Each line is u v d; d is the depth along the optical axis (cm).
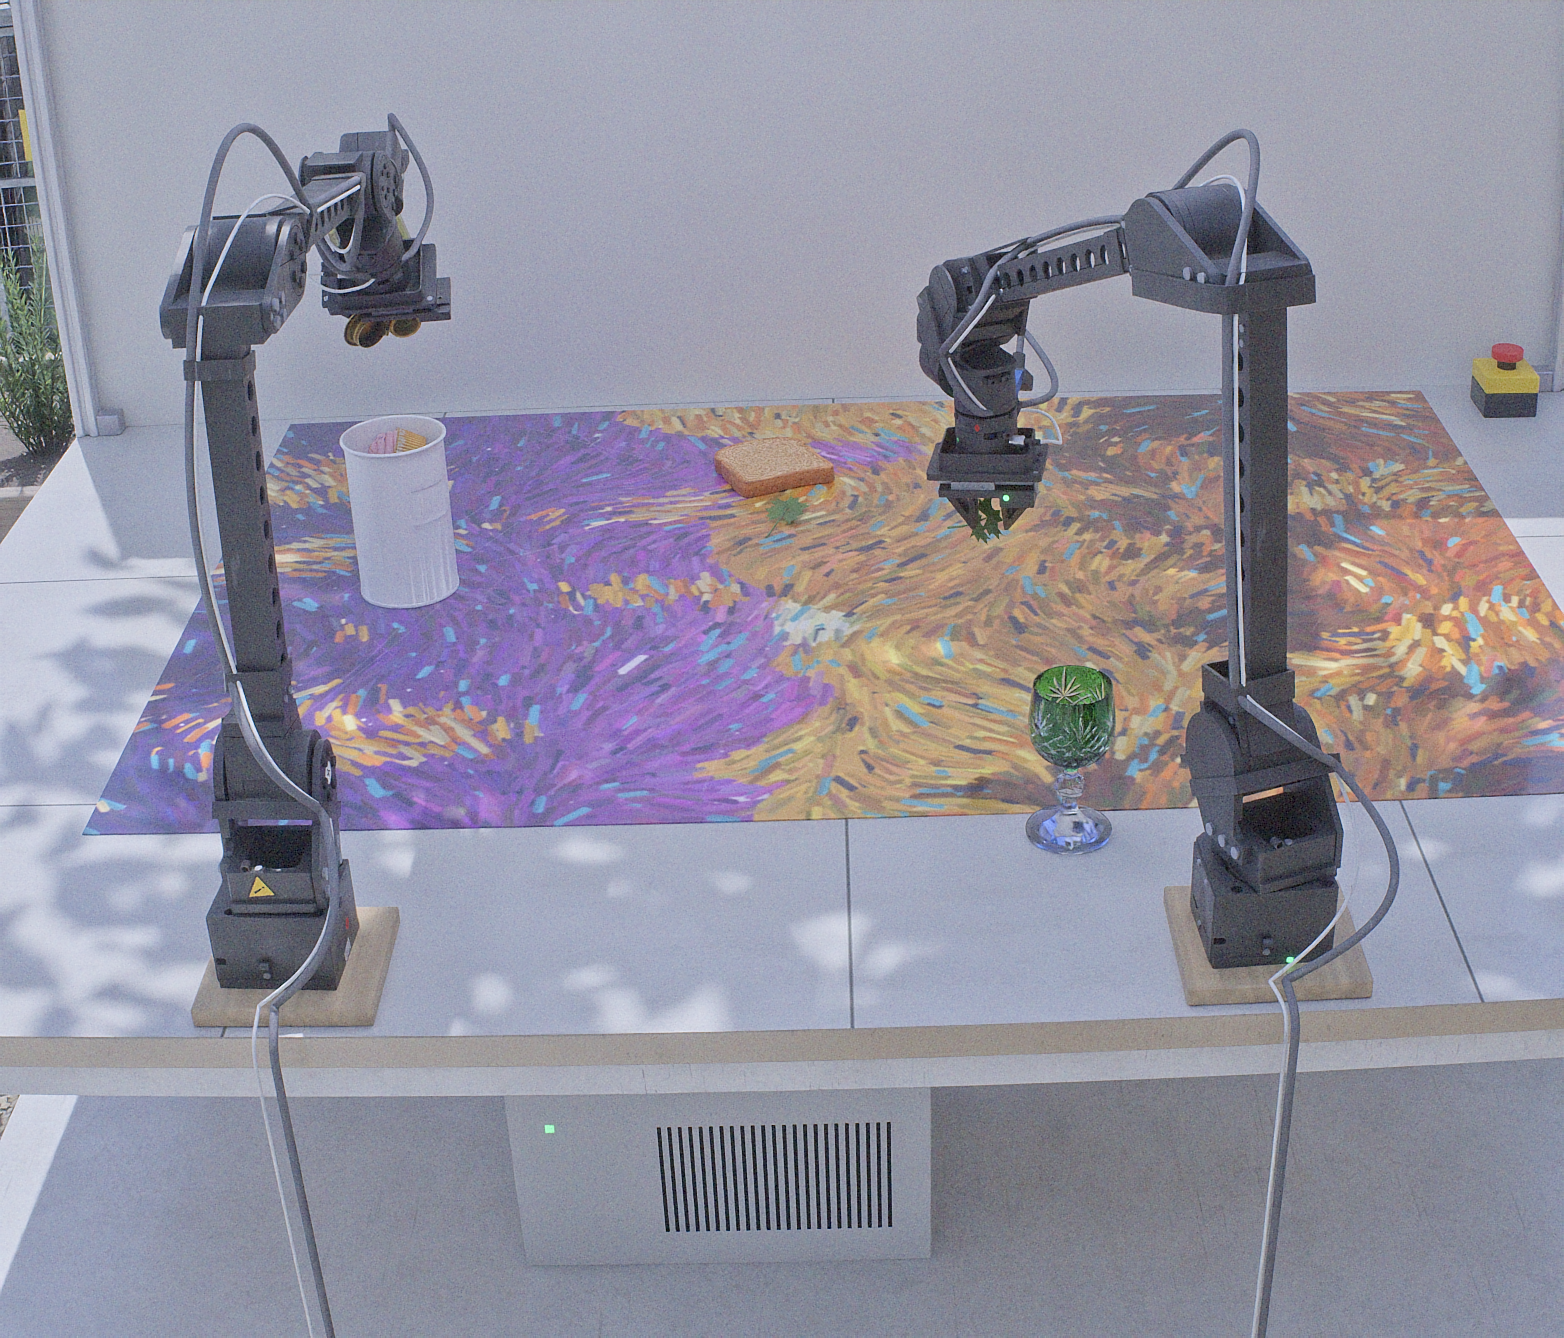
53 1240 235.6
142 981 183.8
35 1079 180.5
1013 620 234.2
